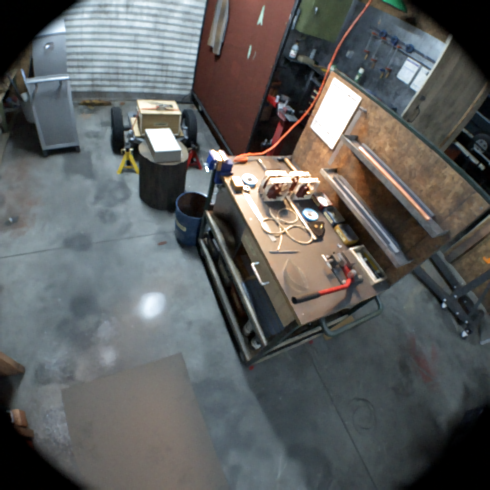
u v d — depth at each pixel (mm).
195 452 1220
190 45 2952
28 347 1281
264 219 1154
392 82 3120
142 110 2129
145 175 1951
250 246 1137
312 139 1401
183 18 2671
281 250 1078
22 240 1646
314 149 1402
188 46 2952
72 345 1366
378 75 3268
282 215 1219
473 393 1852
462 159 4268
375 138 1065
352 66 3595
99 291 1604
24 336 1307
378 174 975
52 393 1190
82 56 2558
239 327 1537
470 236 2652
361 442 1446
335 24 3127
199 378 1459
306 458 1327
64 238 1755
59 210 1883
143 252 1871
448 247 3110
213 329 1664
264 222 1151
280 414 1449
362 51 3385
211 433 1298
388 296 2274
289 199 1294
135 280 1722
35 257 1605
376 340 1947
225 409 1392
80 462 1036
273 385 1545
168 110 2238
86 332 1432
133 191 2213
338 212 1310
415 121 2254
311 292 893
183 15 2650
